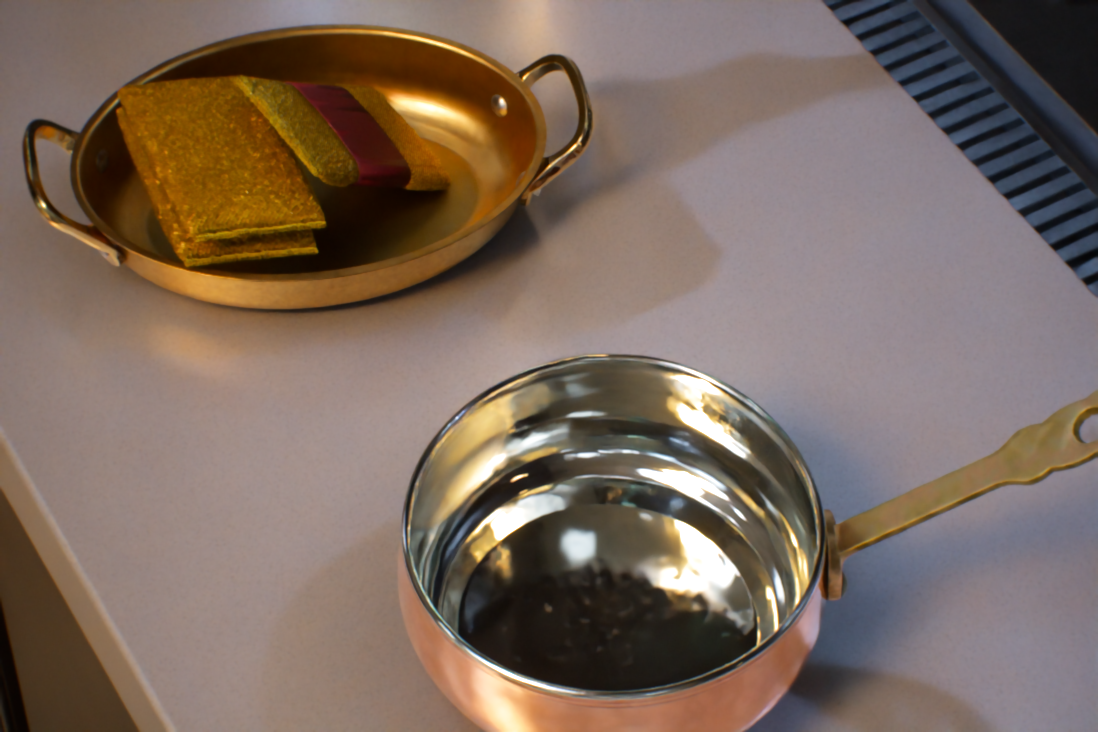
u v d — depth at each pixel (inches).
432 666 34.35
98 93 42.65
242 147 39.36
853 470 38.38
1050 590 37.18
